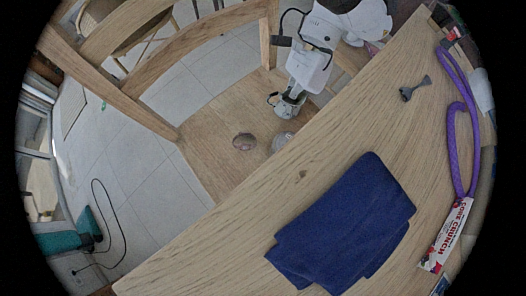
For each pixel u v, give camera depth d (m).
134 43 0.680
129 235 0.775
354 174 0.120
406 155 0.141
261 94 0.476
